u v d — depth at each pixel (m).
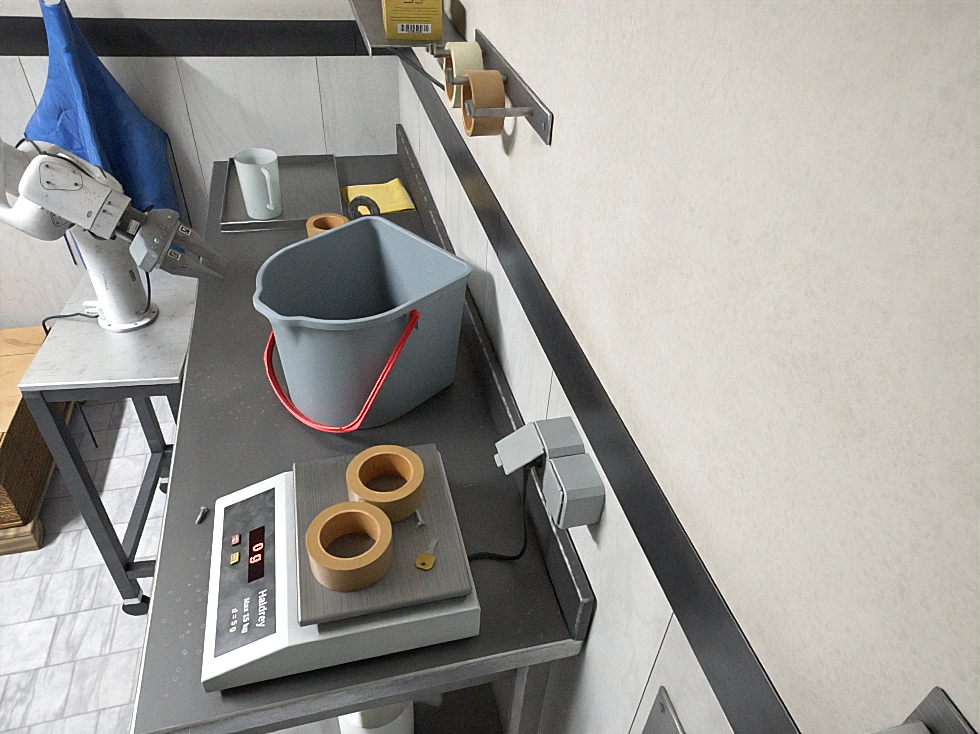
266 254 1.787
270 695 0.917
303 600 0.898
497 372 1.302
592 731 1.030
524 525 1.031
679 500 0.674
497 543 1.121
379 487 1.050
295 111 2.241
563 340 0.948
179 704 0.904
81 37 1.916
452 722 1.567
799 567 0.505
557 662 1.176
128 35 2.009
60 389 1.455
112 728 1.738
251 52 2.107
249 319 1.563
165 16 2.003
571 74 0.818
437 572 0.939
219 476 1.202
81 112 1.934
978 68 0.332
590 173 0.796
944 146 0.353
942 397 0.370
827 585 0.477
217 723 0.895
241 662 0.884
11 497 2.015
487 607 1.031
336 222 1.872
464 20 1.300
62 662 1.860
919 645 0.406
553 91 0.883
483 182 1.293
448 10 1.423
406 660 0.962
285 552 0.989
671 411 0.668
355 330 1.148
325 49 2.150
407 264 1.401
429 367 1.329
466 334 1.509
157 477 2.114
